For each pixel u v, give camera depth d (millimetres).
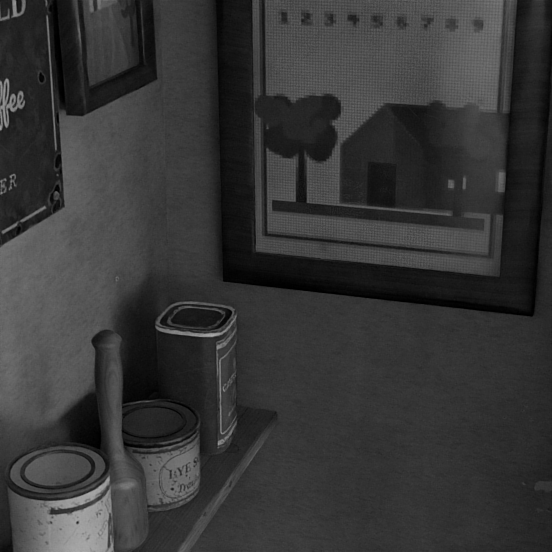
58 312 1342
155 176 1565
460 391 1569
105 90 1313
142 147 1514
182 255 1632
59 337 1352
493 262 1482
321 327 1602
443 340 1551
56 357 1350
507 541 1624
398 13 1413
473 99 1419
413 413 1602
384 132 1469
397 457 1634
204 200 1593
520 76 1382
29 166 1227
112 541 1175
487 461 1592
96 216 1408
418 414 1600
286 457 1692
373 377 1603
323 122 1490
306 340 1616
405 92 1443
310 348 1619
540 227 1457
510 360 1531
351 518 1692
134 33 1398
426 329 1554
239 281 1591
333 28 1444
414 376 1583
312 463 1681
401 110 1452
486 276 1487
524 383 1536
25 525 1122
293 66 1477
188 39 1521
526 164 1413
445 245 1494
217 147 1560
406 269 1515
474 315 1526
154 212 1575
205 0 1495
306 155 1512
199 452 1375
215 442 1462
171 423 1363
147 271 1576
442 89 1427
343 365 1611
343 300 1578
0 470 1255
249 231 1564
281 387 1654
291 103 1495
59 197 1298
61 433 1385
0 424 1244
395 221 1505
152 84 1521
